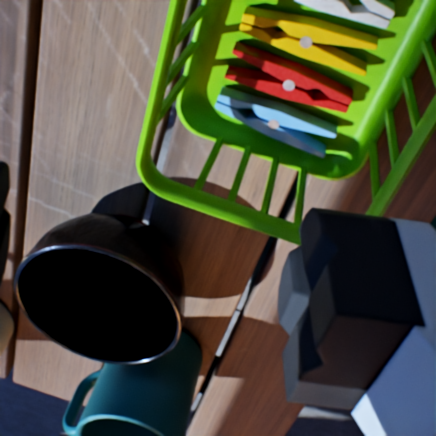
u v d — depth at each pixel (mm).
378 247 72
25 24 391
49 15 383
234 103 378
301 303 79
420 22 335
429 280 70
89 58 396
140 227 440
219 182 437
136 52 387
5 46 404
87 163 451
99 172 454
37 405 2165
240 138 397
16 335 640
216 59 375
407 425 69
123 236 421
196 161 430
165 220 471
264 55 360
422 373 66
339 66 349
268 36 347
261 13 344
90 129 431
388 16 326
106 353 489
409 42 343
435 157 389
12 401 2183
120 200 467
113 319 505
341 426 1871
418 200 412
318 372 72
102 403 488
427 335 65
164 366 512
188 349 537
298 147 388
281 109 377
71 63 401
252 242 466
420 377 66
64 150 448
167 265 431
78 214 486
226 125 399
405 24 339
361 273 69
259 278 493
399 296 68
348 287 67
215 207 356
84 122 429
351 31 342
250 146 393
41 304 481
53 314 488
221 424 631
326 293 68
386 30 343
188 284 510
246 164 385
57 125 435
